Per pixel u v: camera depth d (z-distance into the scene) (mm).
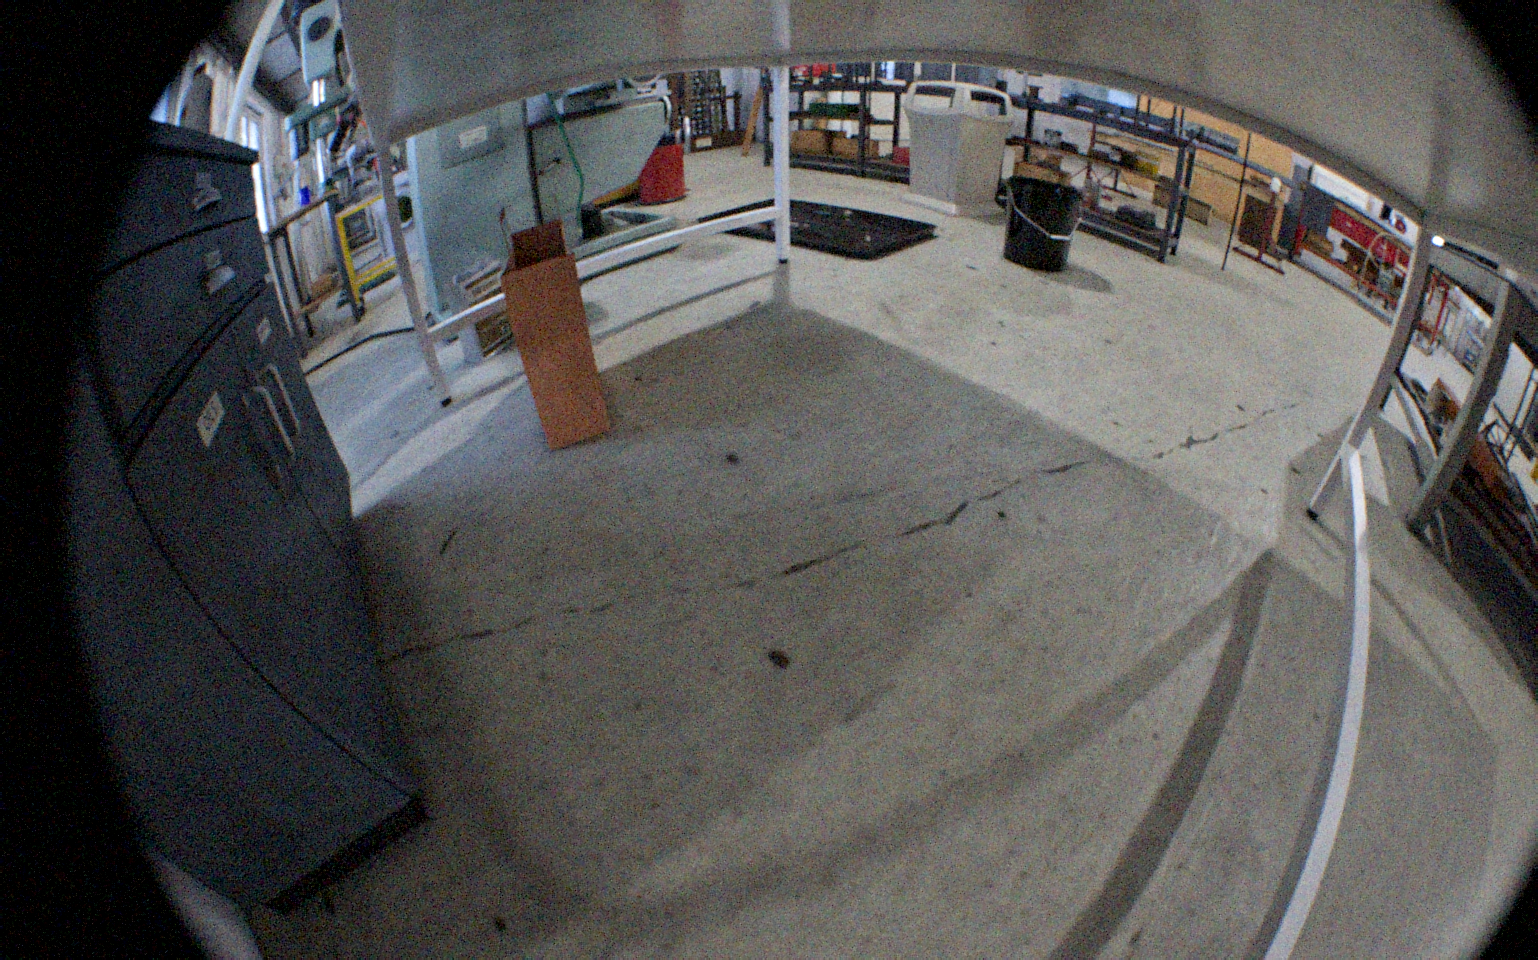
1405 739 457
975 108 7084
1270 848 420
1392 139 208
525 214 1524
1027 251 1881
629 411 1112
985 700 645
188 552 145
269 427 401
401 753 425
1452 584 695
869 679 670
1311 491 970
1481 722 377
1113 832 494
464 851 429
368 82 194
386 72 198
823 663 687
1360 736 500
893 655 698
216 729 160
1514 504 580
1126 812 511
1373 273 3141
